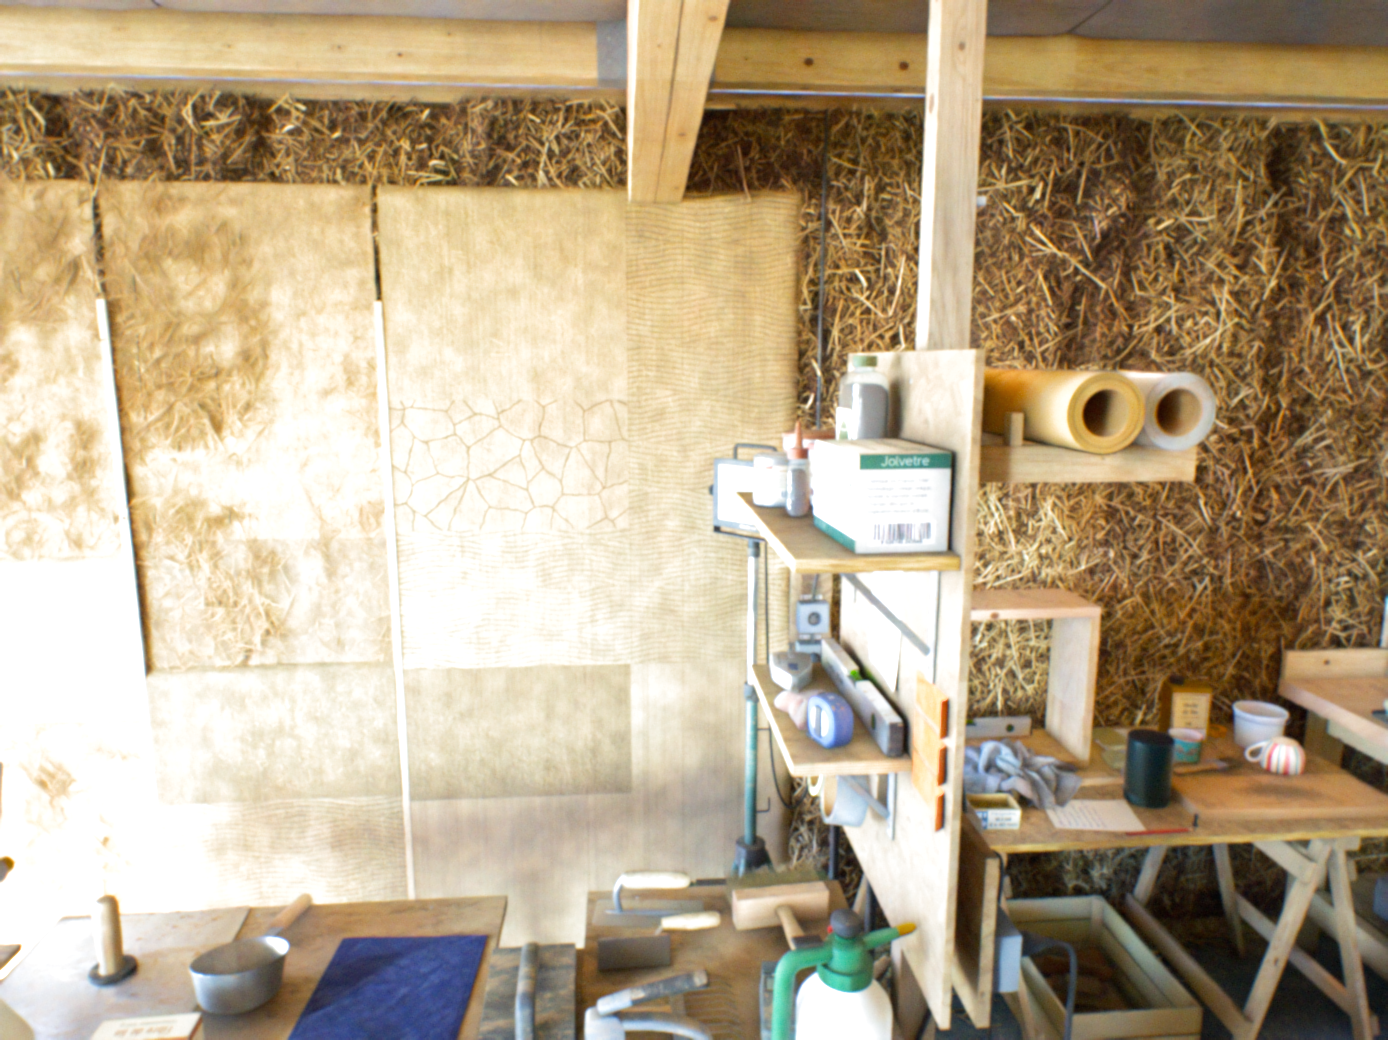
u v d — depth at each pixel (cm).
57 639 249.5
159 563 250.0
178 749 256.4
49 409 241.2
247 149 235.7
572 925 276.0
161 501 246.0
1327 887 283.9
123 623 250.0
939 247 120.7
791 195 246.1
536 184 243.8
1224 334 263.4
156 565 250.2
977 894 123.0
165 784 257.9
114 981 147.2
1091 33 227.1
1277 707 264.6
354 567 254.9
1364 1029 230.7
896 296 253.1
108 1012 140.8
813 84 227.9
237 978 136.4
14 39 210.8
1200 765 247.6
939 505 109.0
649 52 152.2
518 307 244.6
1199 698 263.2
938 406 114.7
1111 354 264.6
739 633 264.9
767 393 253.7
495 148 240.0
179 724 255.1
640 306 247.0
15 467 242.0
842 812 139.5
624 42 221.5
